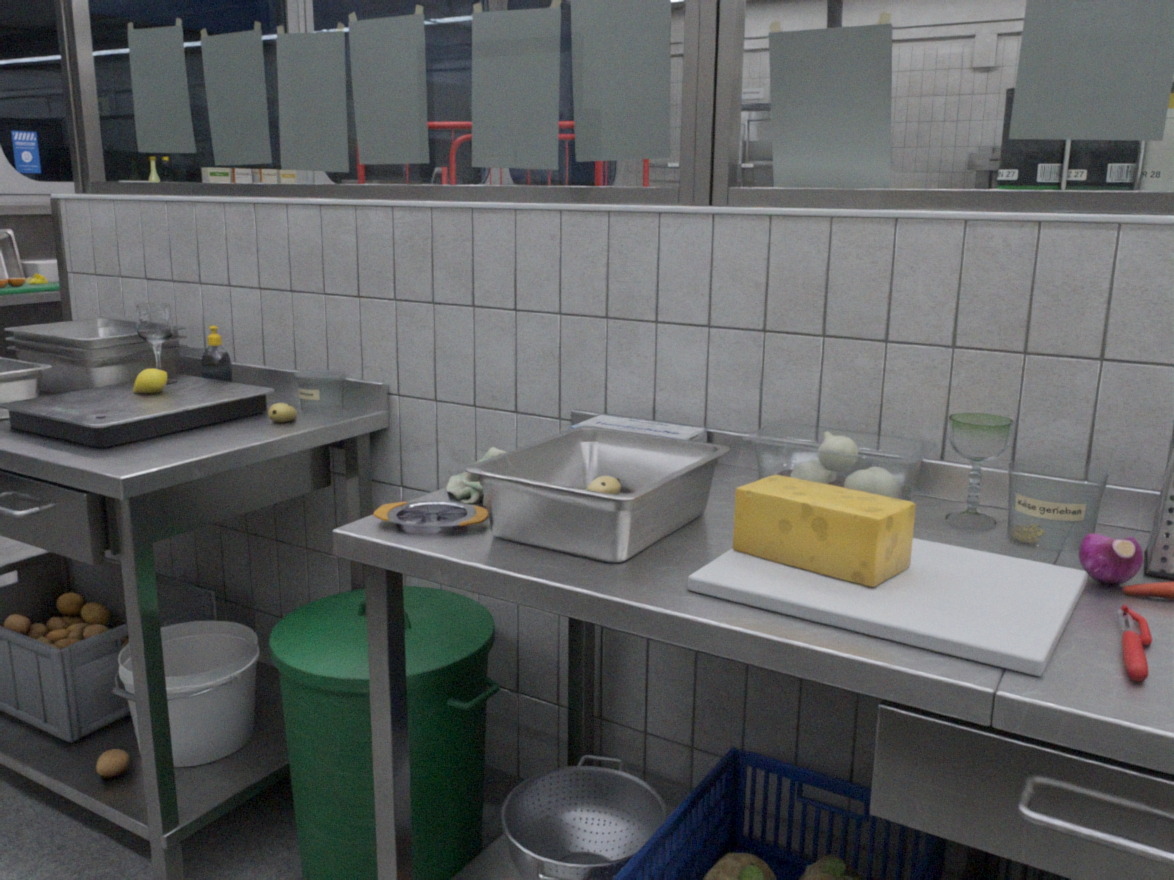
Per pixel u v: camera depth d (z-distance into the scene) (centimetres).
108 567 265.6
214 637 230.3
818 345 169.1
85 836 219.8
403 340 216.4
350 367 226.0
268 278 234.1
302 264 227.5
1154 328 143.2
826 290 166.7
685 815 165.2
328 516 239.3
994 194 156.8
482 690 191.9
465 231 202.2
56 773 207.7
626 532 130.0
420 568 136.1
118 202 256.9
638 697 202.6
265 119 237.7
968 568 125.9
